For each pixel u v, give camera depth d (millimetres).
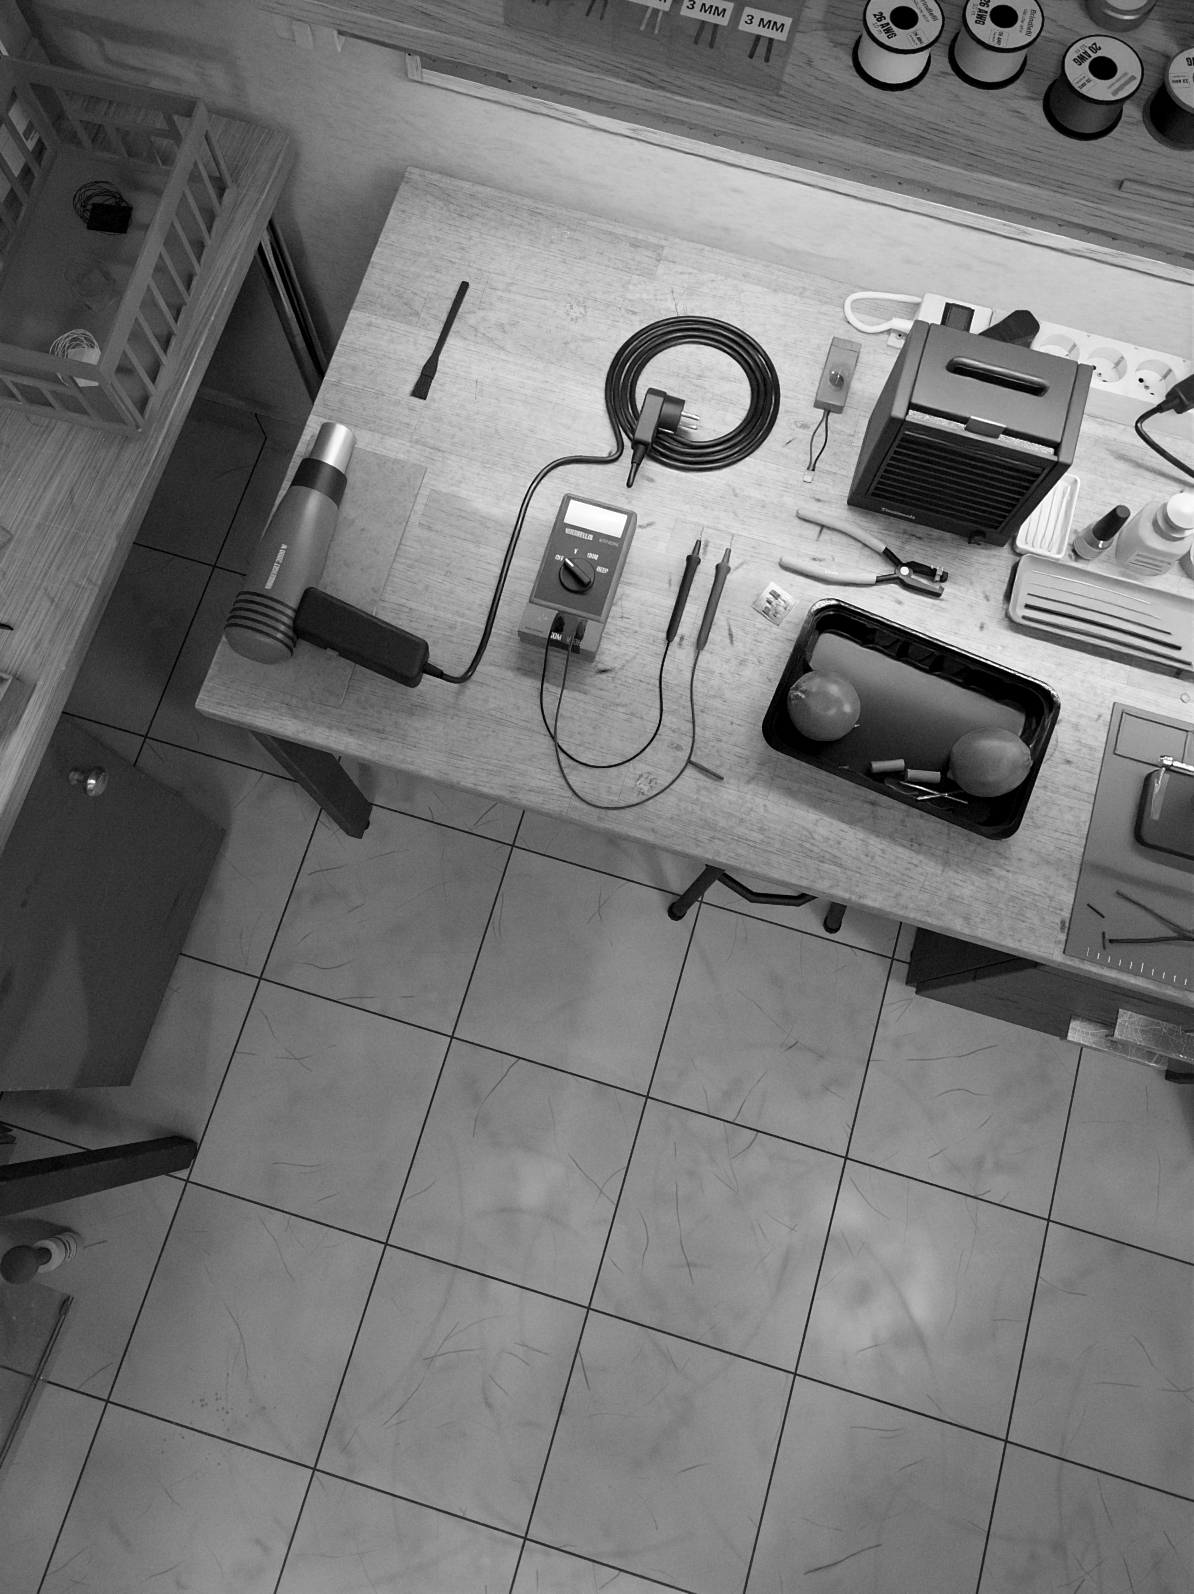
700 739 1088
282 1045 1739
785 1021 1759
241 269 1213
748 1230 1689
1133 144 795
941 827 1073
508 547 1124
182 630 1887
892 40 772
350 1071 1732
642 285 1199
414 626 1110
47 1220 1678
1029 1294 1676
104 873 1364
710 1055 1746
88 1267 1664
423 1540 1591
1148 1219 1702
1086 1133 1728
